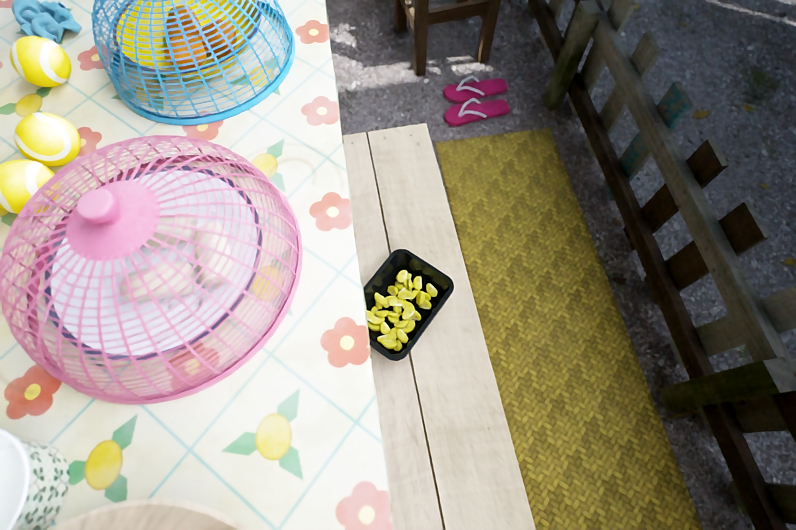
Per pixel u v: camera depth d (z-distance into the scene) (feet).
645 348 4.118
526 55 5.753
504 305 4.301
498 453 2.405
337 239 1.777
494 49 5.807
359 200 3.100
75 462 1.432
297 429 1.473
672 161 3.544
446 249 2.933
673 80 5.564
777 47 5.801
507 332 4.187
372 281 2.663
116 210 1.323
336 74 5.637
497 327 4.208
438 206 3.074
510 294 4.348
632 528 3.496
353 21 6.066
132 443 1.455
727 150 5.090
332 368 1.558
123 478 1.412
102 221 1.304
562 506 3.566
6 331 1.622
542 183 4.899
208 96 2.109
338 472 1.417
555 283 4.394
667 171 3.623
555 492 3.609
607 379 3.992
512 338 4.162
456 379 2.576
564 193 4.841
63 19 2.288
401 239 2.966
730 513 3.544
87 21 2.343
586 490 3.613
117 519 1.138
